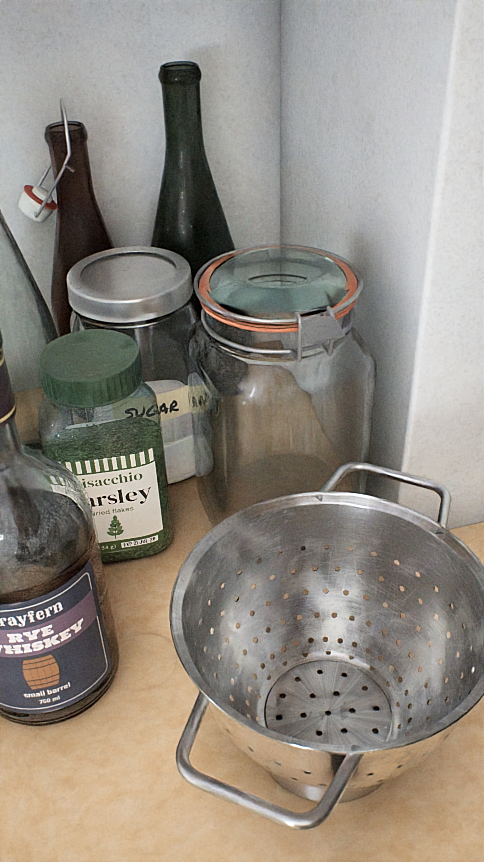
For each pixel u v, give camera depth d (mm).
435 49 411
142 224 707
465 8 384
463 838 421
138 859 416
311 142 617
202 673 426
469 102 412
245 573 469
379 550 471
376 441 596
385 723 453
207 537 442
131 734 474
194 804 439
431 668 450
